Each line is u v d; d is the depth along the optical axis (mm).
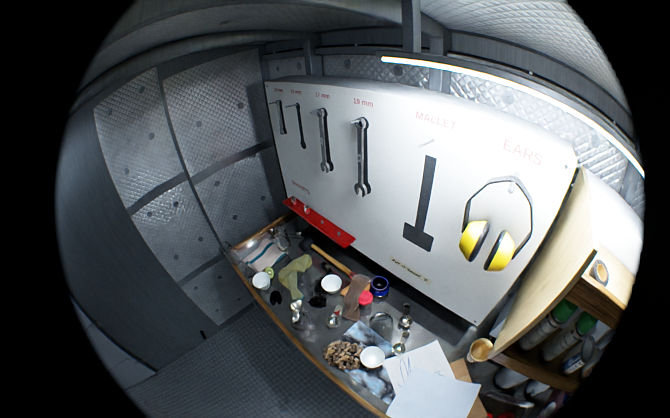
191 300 1306
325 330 808
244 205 1396
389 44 589
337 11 422
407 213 657
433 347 716
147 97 697
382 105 537
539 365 327
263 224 1569
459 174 481
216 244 1338
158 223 983
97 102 445
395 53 317
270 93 862
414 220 650
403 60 318
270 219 1600
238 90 1060
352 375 662
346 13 439
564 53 208
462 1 227
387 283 897
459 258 589
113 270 770
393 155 593
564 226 355
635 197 191
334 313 853
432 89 553
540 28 178
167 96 784
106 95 482
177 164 975
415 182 584
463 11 274
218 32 505
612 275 186
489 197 449
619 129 192
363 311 867
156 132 817
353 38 688
